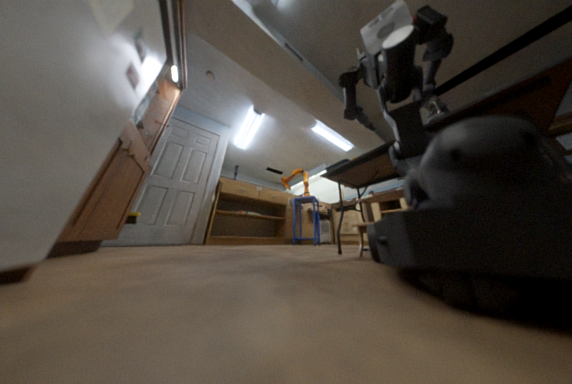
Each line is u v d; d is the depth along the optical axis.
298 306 0.223
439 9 1.329
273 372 0.112
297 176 4.945
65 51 0.241
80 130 0.303
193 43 1.601
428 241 0.246
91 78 0.297
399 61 0.580
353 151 3.483
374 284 0.344
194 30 1.349
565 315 0.214
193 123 2.401
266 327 0.169
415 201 0.431
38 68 0.214
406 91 0.671
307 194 2.708
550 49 1.585
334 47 1.608
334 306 0.226
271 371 0.113
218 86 2.052
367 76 0.867
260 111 2.441
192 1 1.183
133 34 0.375
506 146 0.221
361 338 0.154
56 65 0.234
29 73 0.206
